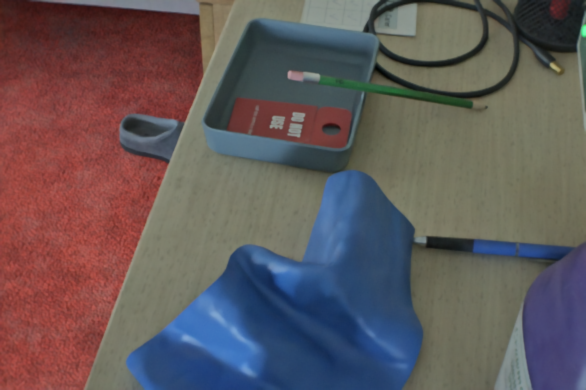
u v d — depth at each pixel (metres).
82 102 2.057
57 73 2.131
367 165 0.707
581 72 0.612
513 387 0.489
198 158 0.711
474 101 0.748
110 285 1.695
